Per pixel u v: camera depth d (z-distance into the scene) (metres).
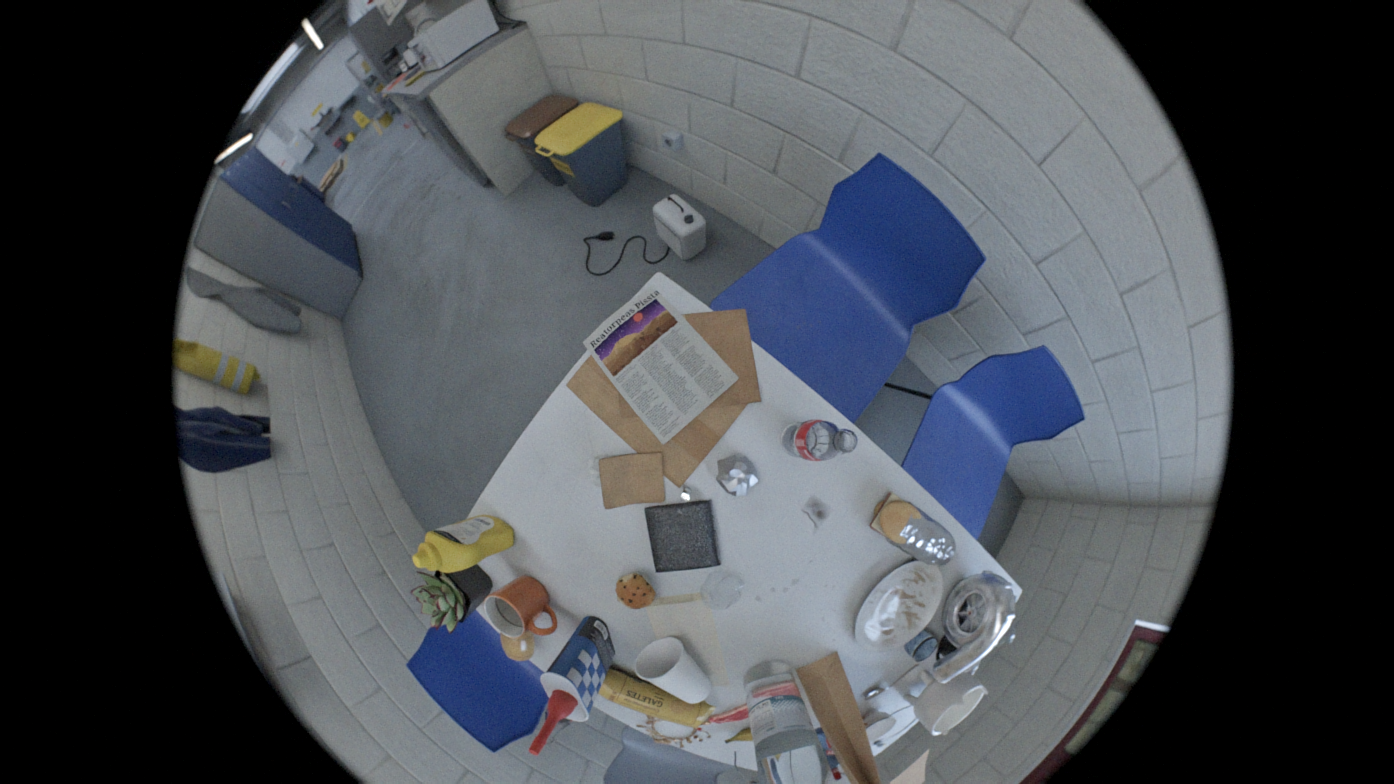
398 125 1.977
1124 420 0.290
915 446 0.679
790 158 0.810
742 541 0.411
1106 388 0.349
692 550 0.393
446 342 1.241
